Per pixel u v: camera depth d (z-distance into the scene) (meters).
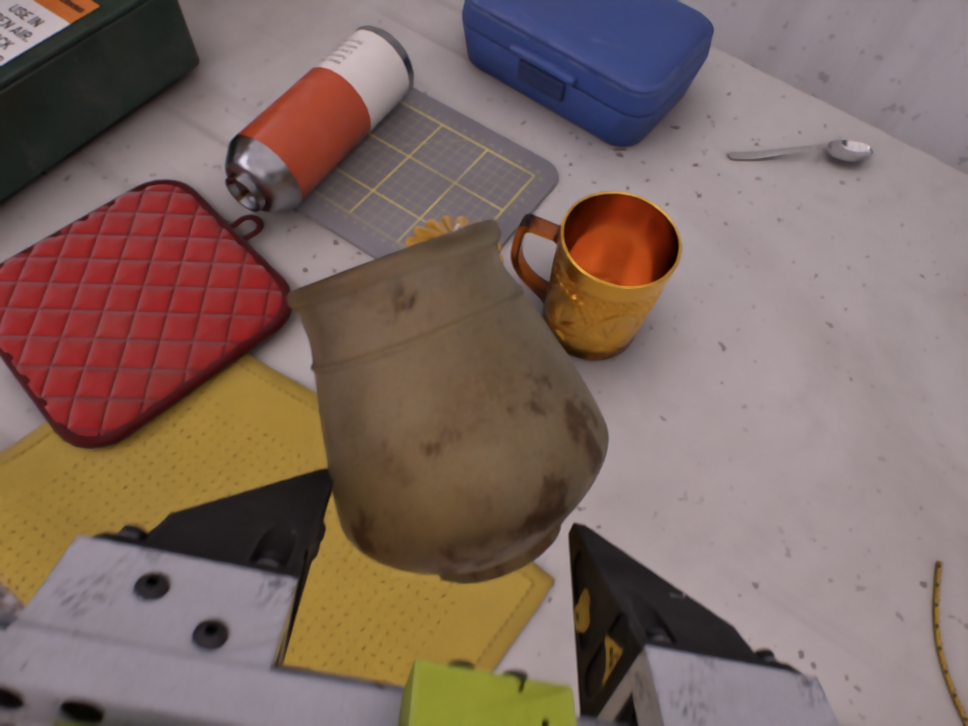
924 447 0.483
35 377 0.448
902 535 0.451
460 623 0.404
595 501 0.448
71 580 0.115
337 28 0.654
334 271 0.520
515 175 0.575
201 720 0.101
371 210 0.547
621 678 0.146
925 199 0.601
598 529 0.439
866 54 0.704
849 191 0.599
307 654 0.390
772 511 0.453
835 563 0.439
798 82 0.769
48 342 0.460
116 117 0.558
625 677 0.145
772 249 0.561
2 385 0.457
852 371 0.510
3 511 0.406
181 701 0.102
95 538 0.126
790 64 0.759
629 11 0.579
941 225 0.587
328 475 0.188
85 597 0.113
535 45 0.569
